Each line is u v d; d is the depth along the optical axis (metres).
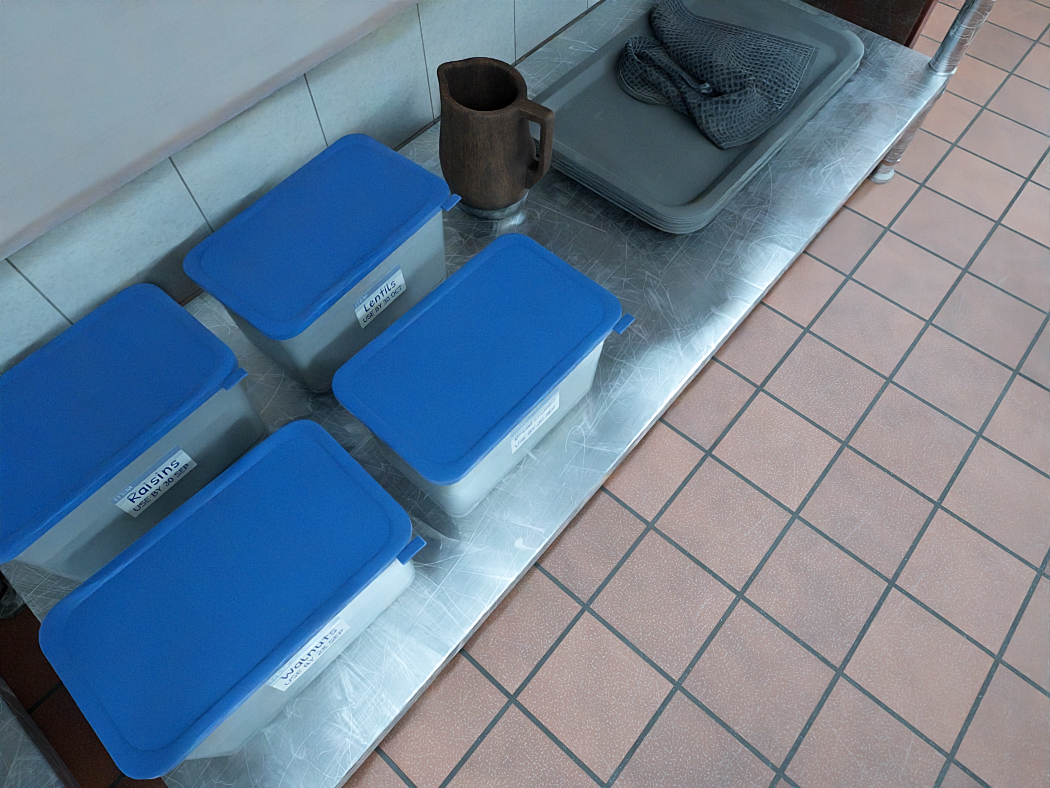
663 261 0.911
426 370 0.646
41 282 0.744
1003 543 0.954
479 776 0.811
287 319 0.675
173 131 0.099
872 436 1.036
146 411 0.623
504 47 1.121
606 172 0.927
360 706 0.641
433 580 0.699
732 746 0.827
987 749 0.827
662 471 1.006
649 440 1.031
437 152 1.014
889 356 1.108
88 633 0.527
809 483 0.998
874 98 1.079
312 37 0.108
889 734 0.835
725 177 0.925
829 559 0.942
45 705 0.847
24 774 0.612
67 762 0.816
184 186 0.812
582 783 0.807
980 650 0.883
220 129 0.805
